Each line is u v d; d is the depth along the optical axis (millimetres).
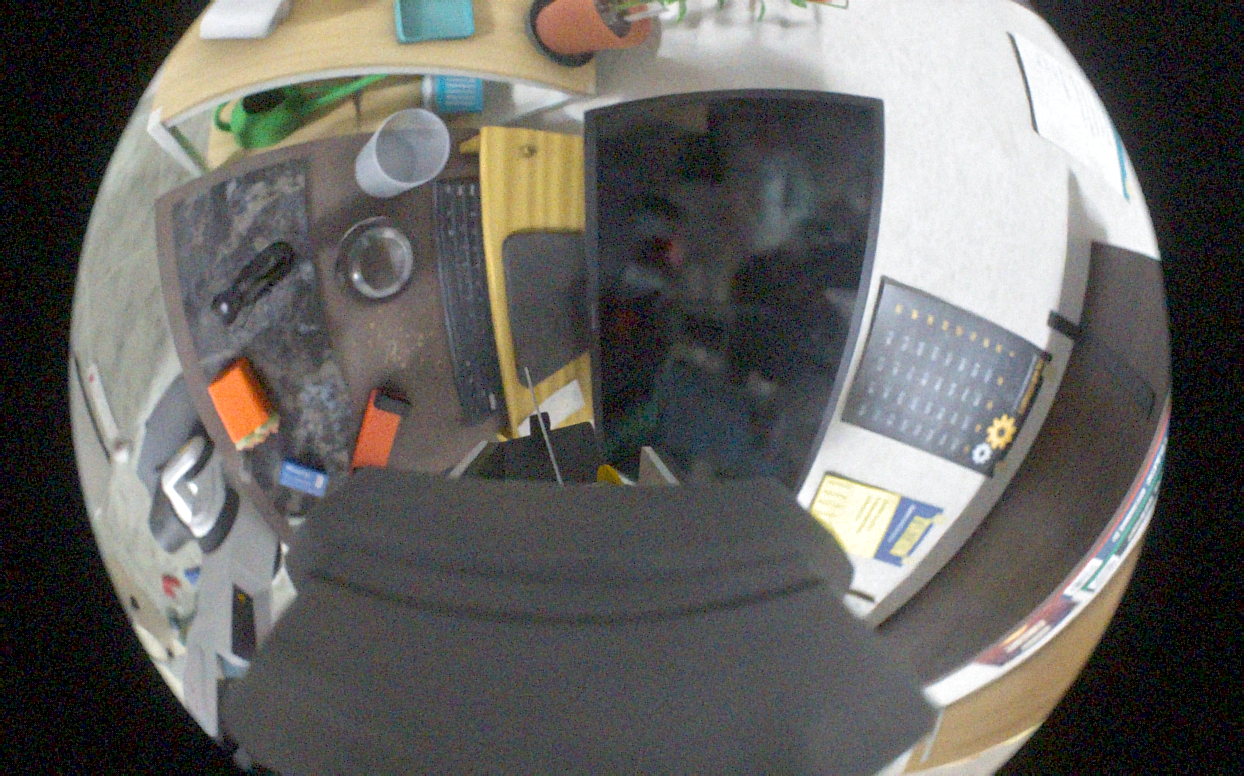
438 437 466
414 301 381
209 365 169
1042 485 149
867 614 434
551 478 158
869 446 372
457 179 368
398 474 57
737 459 359
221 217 142
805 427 293
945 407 286
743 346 306
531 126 521
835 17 181
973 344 242
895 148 229
